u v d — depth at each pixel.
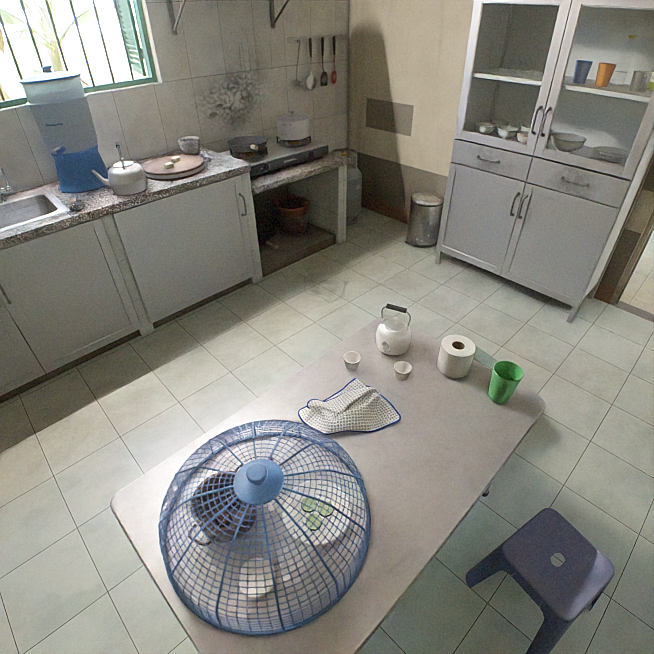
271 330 2.382
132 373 2.115
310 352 2.228
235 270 2.592
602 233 2.030
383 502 1.014
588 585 1.060
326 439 1.103
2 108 1.879
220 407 1.932
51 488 1.595
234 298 2.644
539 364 2.128
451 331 2.353
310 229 3.247
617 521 1.456
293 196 3.179
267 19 2.557
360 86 3.194
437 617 1.239
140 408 1.929
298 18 2.700
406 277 2.817
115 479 1.632
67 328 1.997
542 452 1.707
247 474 0.844
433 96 2.793
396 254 3.074
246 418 1.229
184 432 1.818
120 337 2.223
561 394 1.960
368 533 0.938
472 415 1.225
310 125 3.200
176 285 2.337
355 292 2.679
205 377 2.088
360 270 2.897
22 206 1.980
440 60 2.636
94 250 1.922
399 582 0.866
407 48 2.762
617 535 1.415
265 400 1.284
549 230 2.235
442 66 2.646
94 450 1.741
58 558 1.380
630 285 2.719
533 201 2.229
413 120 2.995
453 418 1.218
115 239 1.976
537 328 2.364
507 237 2.434
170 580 0.863
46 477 1.634
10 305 1.755
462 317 2.455
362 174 3.608
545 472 1.631
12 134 1.925
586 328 2.358
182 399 1.972
